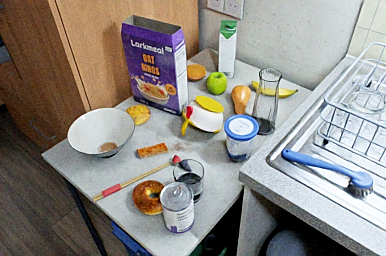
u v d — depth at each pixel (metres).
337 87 0.933
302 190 0.683
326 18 1.045
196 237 0.792
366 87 0.939
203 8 1.356
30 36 1.071
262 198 0.928
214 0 1.285
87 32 0.987
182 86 1.052
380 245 0.595
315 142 0.787
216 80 1.145
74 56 0.987
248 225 0.937
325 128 0.822
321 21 1.061
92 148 0.977
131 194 0.883
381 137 0.798
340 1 0.989
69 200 1.745
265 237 1.231
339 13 1.010
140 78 1.077
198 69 1.266
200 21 1.407
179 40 0.945
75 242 1.574
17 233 1.610
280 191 0.682
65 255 1.528
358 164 0.734
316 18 1.066
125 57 1.048
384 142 0.786
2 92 1.781
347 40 1.039
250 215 0.905
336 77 0.972
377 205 0.660
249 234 0.997
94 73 1.073
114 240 1.580
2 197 1.762
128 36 0.983
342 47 1.062
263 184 0.695
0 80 1.663
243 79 1.259
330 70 1.135
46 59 1.090
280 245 1.156
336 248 1.543
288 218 1.476
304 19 1.095
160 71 1.012
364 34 0.986
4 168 1.906
